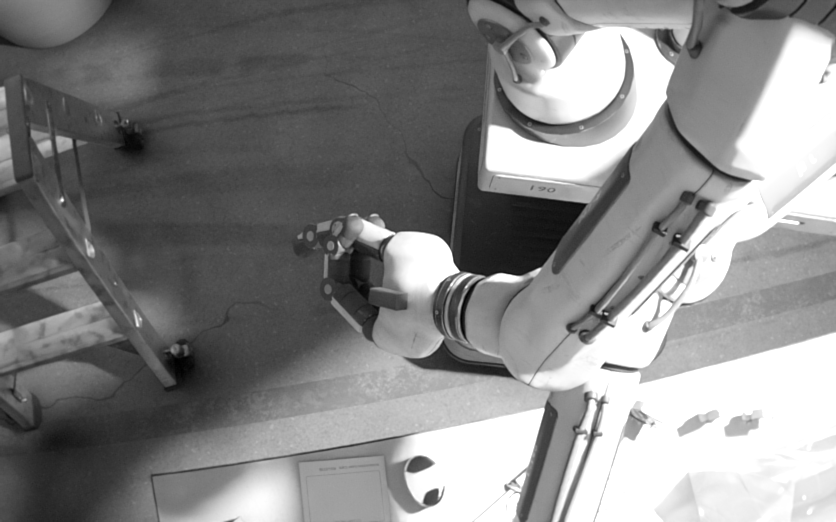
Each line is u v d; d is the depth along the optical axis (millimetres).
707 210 441
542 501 680
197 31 2105
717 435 954
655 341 668
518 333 604
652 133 455
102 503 1744
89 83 2053
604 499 914
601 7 574
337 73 2076
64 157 1990
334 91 2061
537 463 689
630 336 659
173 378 1753
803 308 1932
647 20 535
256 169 1994
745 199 669
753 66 387
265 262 1926
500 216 1701
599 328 546
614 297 529
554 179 911
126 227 1941
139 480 1765
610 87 845
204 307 1890
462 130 2040
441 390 1852
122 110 2032
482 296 641
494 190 965
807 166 683
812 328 1918
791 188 681
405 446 942
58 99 1424
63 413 1802
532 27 691
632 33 962
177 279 1907
